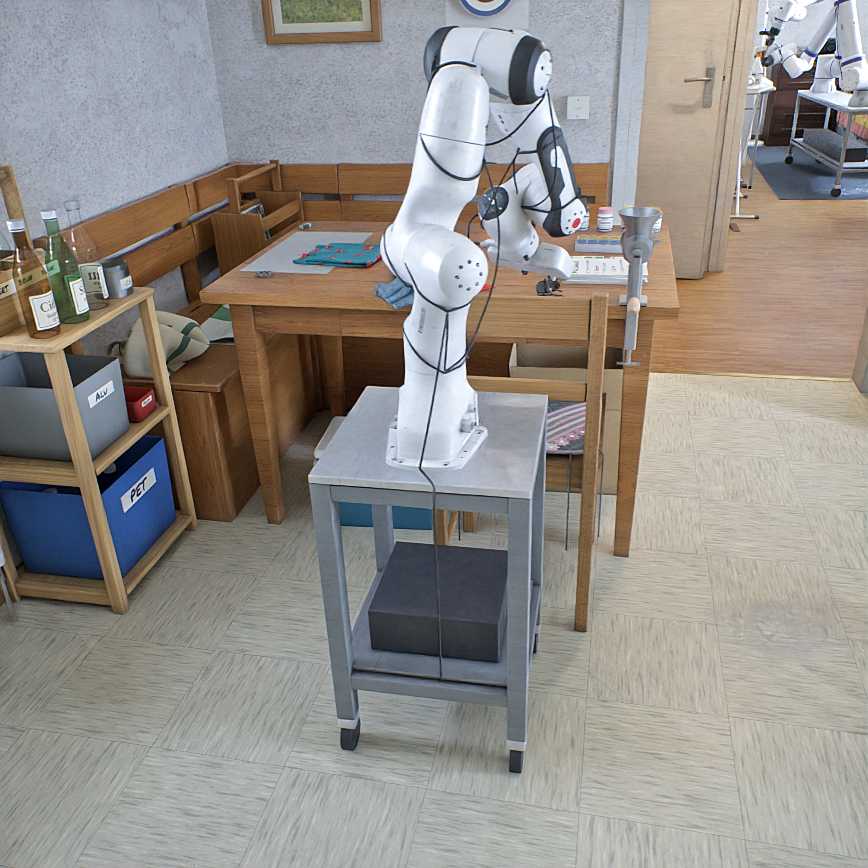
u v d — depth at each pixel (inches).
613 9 110.41
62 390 73.53
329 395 118.36
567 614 82.72
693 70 162.06
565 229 65.79
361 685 64.74
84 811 64.17
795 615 81.52
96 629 83.19
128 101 103.83
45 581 86.86
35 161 88.22
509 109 58.37
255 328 87.40
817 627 79.89
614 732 69.20
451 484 54.77
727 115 170.14
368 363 122.05
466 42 52.52
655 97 166.32
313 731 70.38
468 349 56.91
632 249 72.24
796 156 310.92
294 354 115.96
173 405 91.84
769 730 68.90
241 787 65.57
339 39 118.31
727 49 159.69
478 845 60.34
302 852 60.34
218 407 94.41
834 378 131.11
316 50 120.58
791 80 322.67
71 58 92.87
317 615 83.88
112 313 79.36
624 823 61.57
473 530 95.89
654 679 74.44
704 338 148.77
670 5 158.53
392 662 65.13
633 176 118.88
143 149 107.67
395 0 115.41
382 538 74.92
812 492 101.52
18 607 86.78
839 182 244.35
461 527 97.21
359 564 91.38
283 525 98.89
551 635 80.05
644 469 107.85
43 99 88.85
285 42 120.04
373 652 66.22
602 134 117.64
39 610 86.21
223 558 93.29
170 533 93.95
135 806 64.38
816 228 215.56
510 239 68.09
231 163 129.41
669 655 77.10
